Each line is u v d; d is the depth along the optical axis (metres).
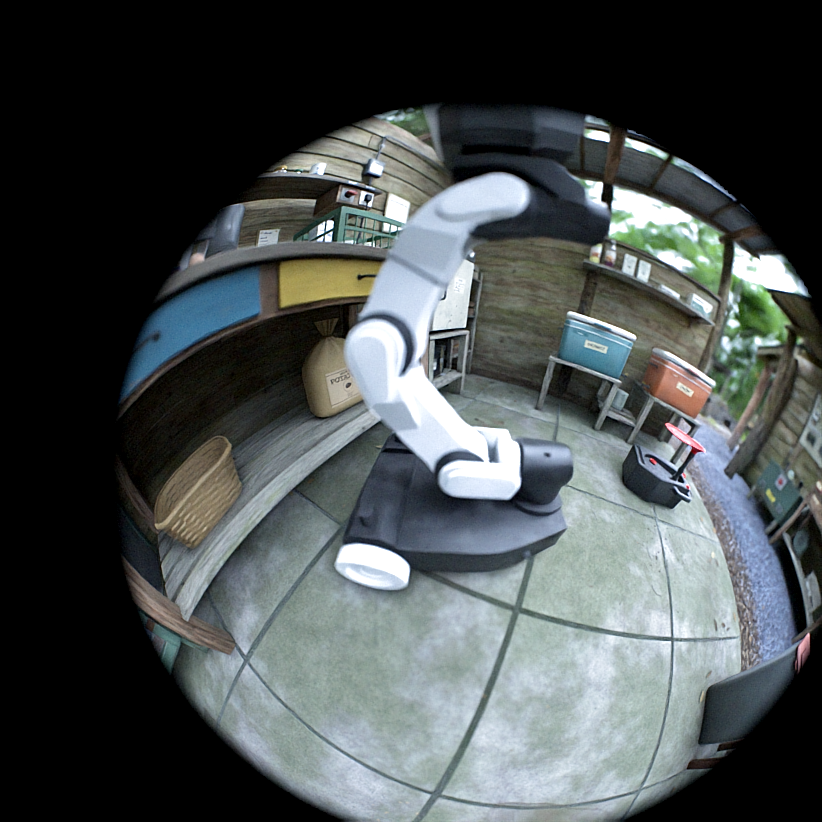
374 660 0.391
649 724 0.228
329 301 0.370
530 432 1.337
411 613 0.514
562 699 0.359
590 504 0.934
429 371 1.091
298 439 0.644
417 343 0.345
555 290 1.368
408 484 0.633
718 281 3.302
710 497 1.169
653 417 1.689
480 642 0.482
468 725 0.300
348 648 0.394
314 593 0.477
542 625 0.531
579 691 0.373
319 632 0.398
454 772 0.179
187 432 0.292
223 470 0.317
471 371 2.102
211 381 0.350
